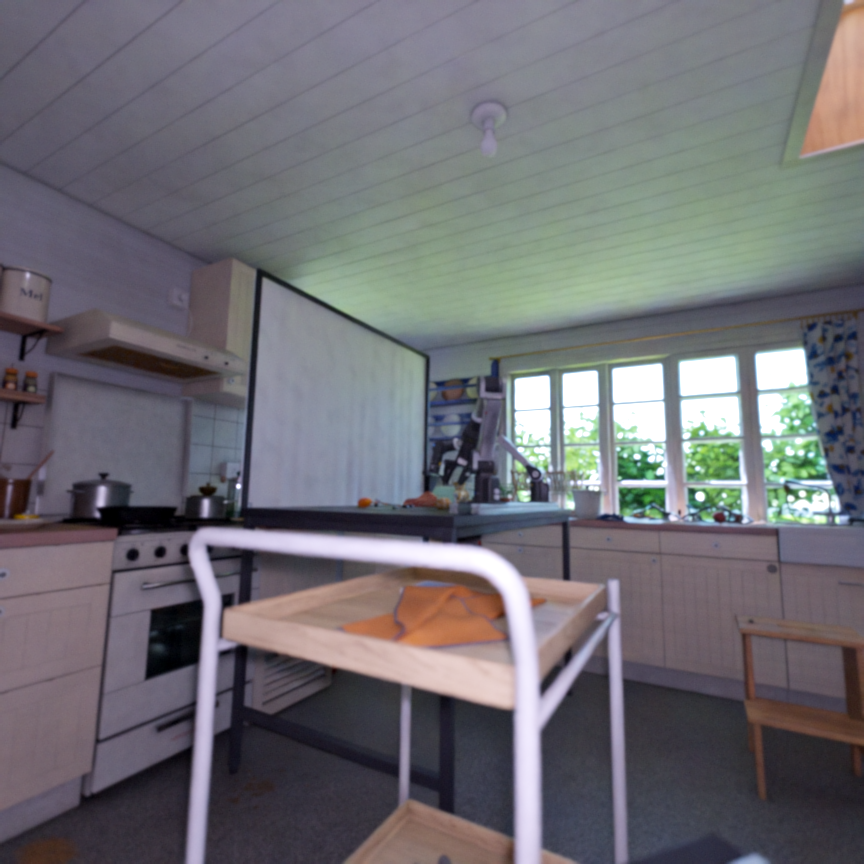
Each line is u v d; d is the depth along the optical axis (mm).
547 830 1392
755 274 2648
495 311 3247
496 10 1233
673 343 3142
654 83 1443
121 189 1998
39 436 1913
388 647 555
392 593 977
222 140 1708
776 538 2274
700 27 1268
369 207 2092
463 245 2397
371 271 2695
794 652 2190
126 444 2145
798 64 1370
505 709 2175
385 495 2573
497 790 1576
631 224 2186
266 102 1538
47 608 1373
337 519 1525
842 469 2583
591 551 2672
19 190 1900
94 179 1936
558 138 1670
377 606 862
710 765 1747
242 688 1683
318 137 1685
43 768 1347
